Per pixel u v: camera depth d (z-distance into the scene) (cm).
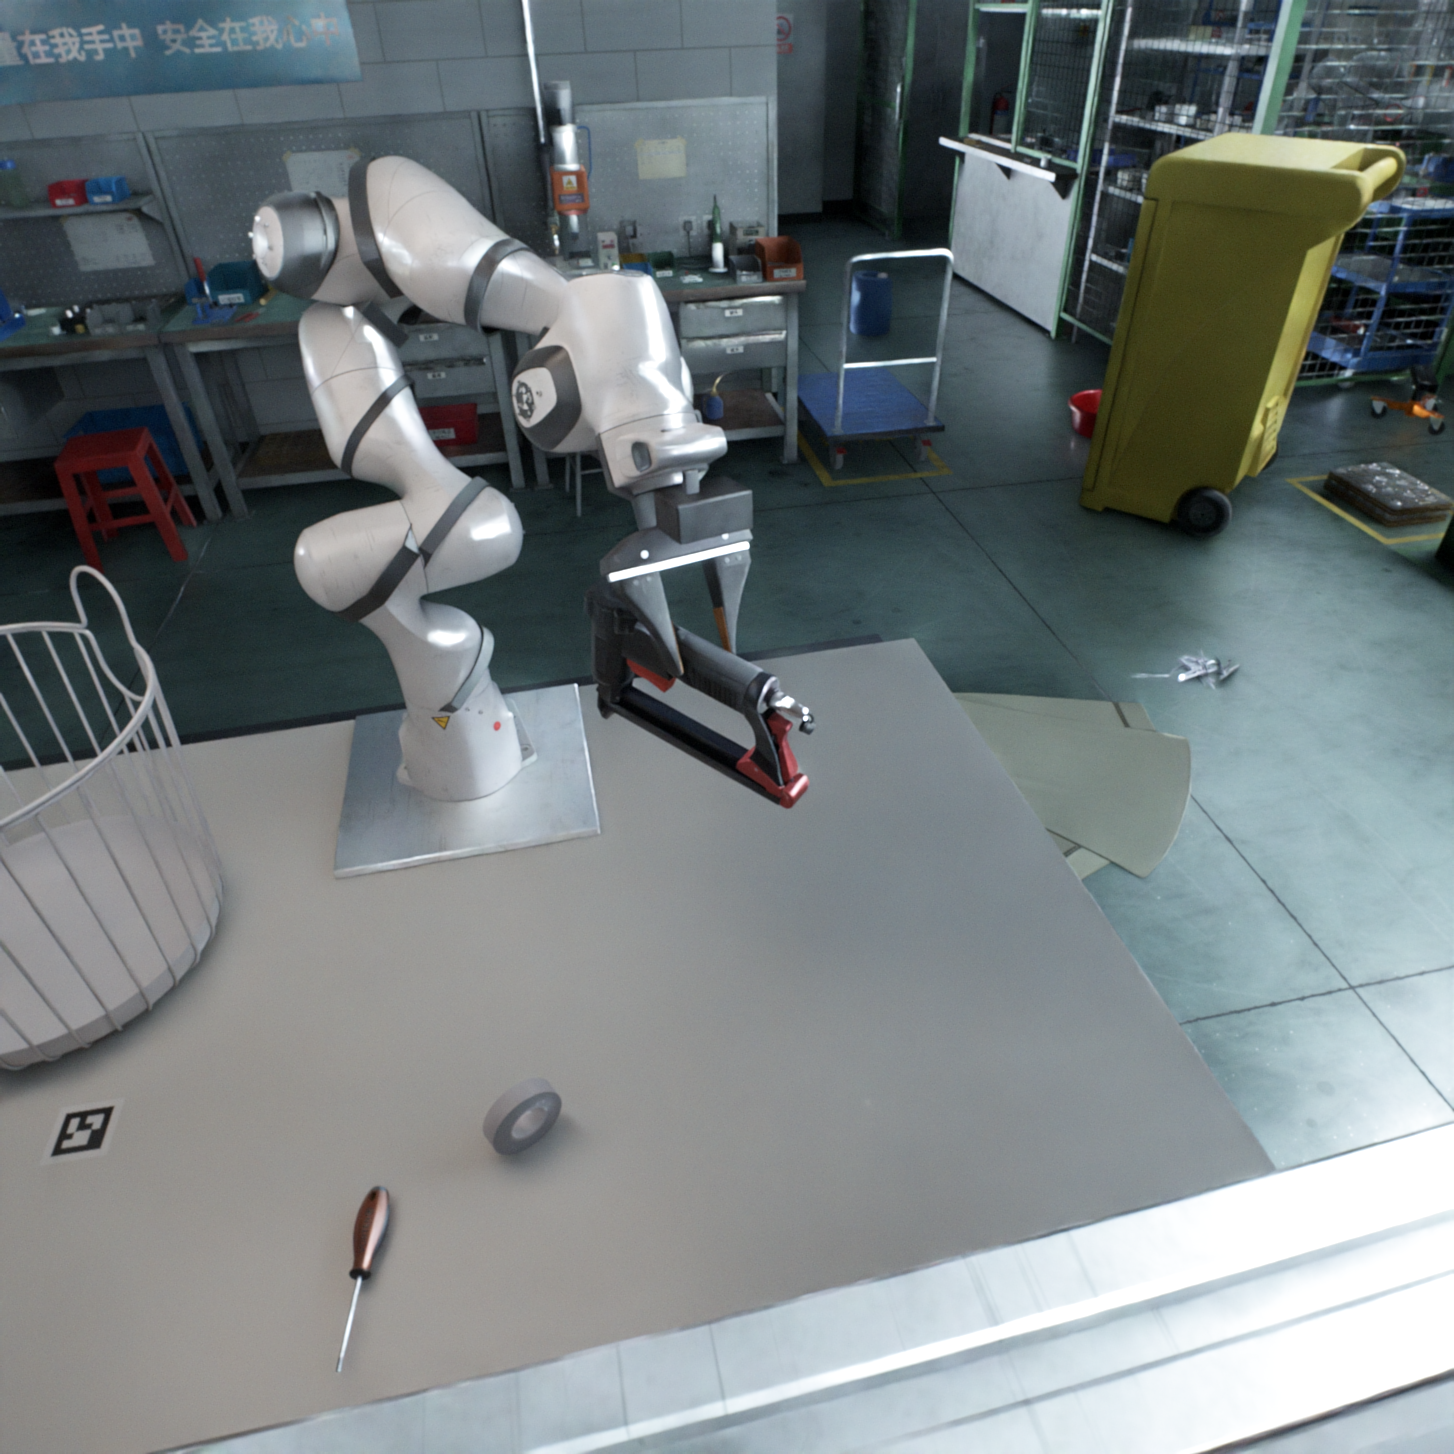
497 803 126.1
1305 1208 18.2
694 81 402.4
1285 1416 15.5
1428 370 464.8
